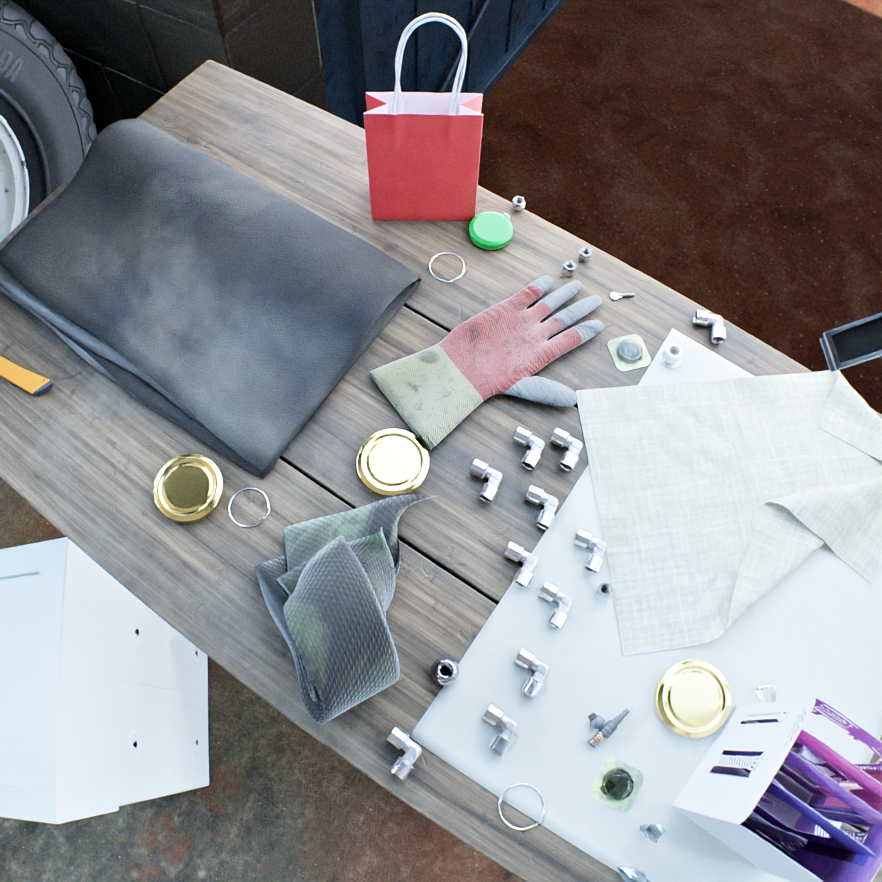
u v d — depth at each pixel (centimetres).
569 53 209.9
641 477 68.2
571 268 76.2
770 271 177.4
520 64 207.1
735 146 195.4
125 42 110.3
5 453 68.3
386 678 55.6
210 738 130.7
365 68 125.1
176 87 89.7
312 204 81.2
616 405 71.2
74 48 122.0
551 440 68.7
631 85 204.6
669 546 65.4
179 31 99.4
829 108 204.8
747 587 63.2
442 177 74.5
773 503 67.1
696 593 63.7
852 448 69.7
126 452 68.6
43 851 120.1
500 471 68.4
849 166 194.5
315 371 70.8
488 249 78.5
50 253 76.4
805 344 168.7
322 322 71.7
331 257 72.8
